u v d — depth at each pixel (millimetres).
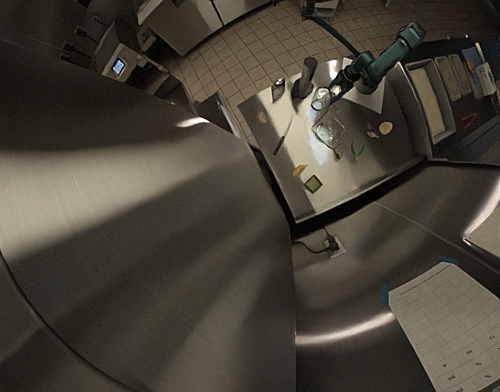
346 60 447
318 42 941
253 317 132
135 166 85
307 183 697
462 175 229
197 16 671
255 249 233
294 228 771
